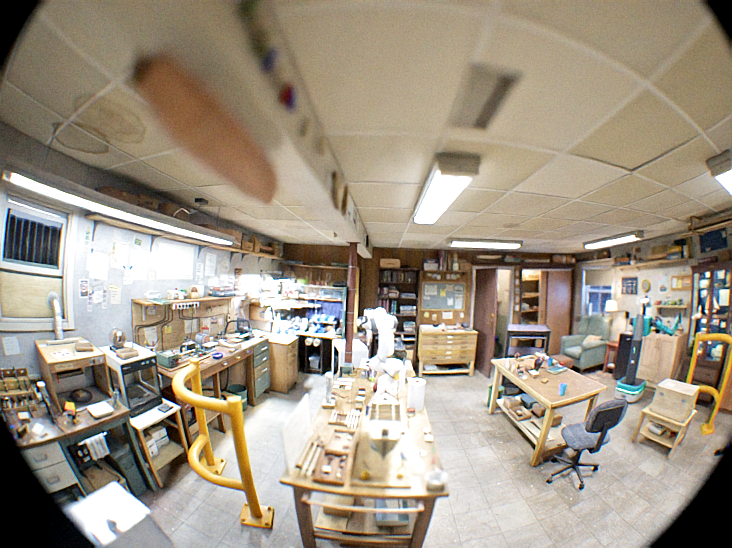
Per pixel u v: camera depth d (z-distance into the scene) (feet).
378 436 3.158
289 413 8.617
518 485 4.062
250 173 1.753
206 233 6.556
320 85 2.395
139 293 5.391
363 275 16.692
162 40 0.805
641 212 4.900
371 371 7.366
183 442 4.189
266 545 2.231
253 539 2.296
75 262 3.113
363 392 5.977
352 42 1.801
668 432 2.254
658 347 5.975
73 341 2.489
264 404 8.972
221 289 9.004
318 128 3.052
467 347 13.527
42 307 1.932
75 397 1.842
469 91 2.302
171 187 5.503
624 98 1.596
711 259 3.552
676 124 1.395
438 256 16.273
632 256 9.419
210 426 6.317
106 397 2.646
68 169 2.673
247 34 1.163
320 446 3.600
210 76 1.234
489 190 5.255
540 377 6.763
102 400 2.466
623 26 0.807
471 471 5.205
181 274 7.421
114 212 3.318
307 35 1.694
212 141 1.228
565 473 3.800
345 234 7.567
